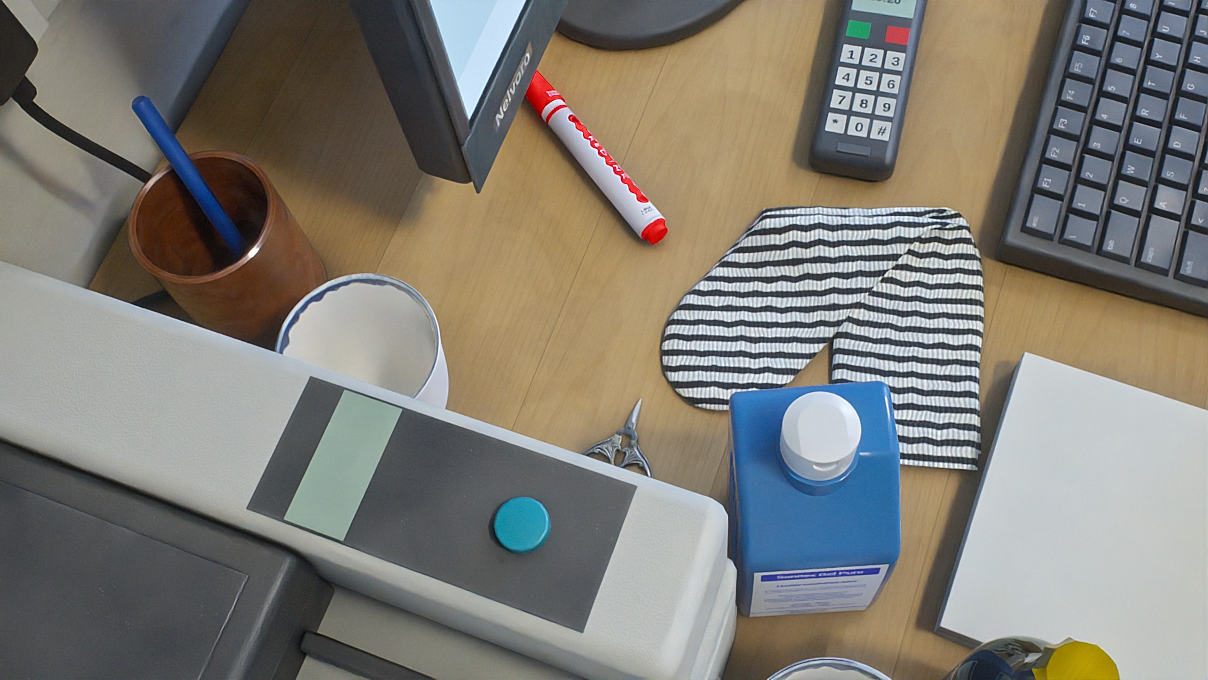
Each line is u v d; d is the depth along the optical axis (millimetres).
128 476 424
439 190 725
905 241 659
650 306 682
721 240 694
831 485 485
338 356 645
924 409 637
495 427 419
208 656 397
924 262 667
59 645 403
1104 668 396
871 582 535
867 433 492
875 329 656
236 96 767
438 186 726
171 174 638
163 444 425
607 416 659
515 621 391
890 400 498
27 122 660
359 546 403
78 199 718
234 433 424
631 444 649
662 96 735
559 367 673
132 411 431
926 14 739
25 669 401
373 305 624
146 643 401
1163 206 650
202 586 406
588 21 746
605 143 726
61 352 443
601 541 396
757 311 668
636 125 729
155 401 432
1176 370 638
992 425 636
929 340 651
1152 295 644
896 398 640
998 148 699
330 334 630
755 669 600
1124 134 671
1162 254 640
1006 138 701
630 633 384
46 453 434
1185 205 654
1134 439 605
